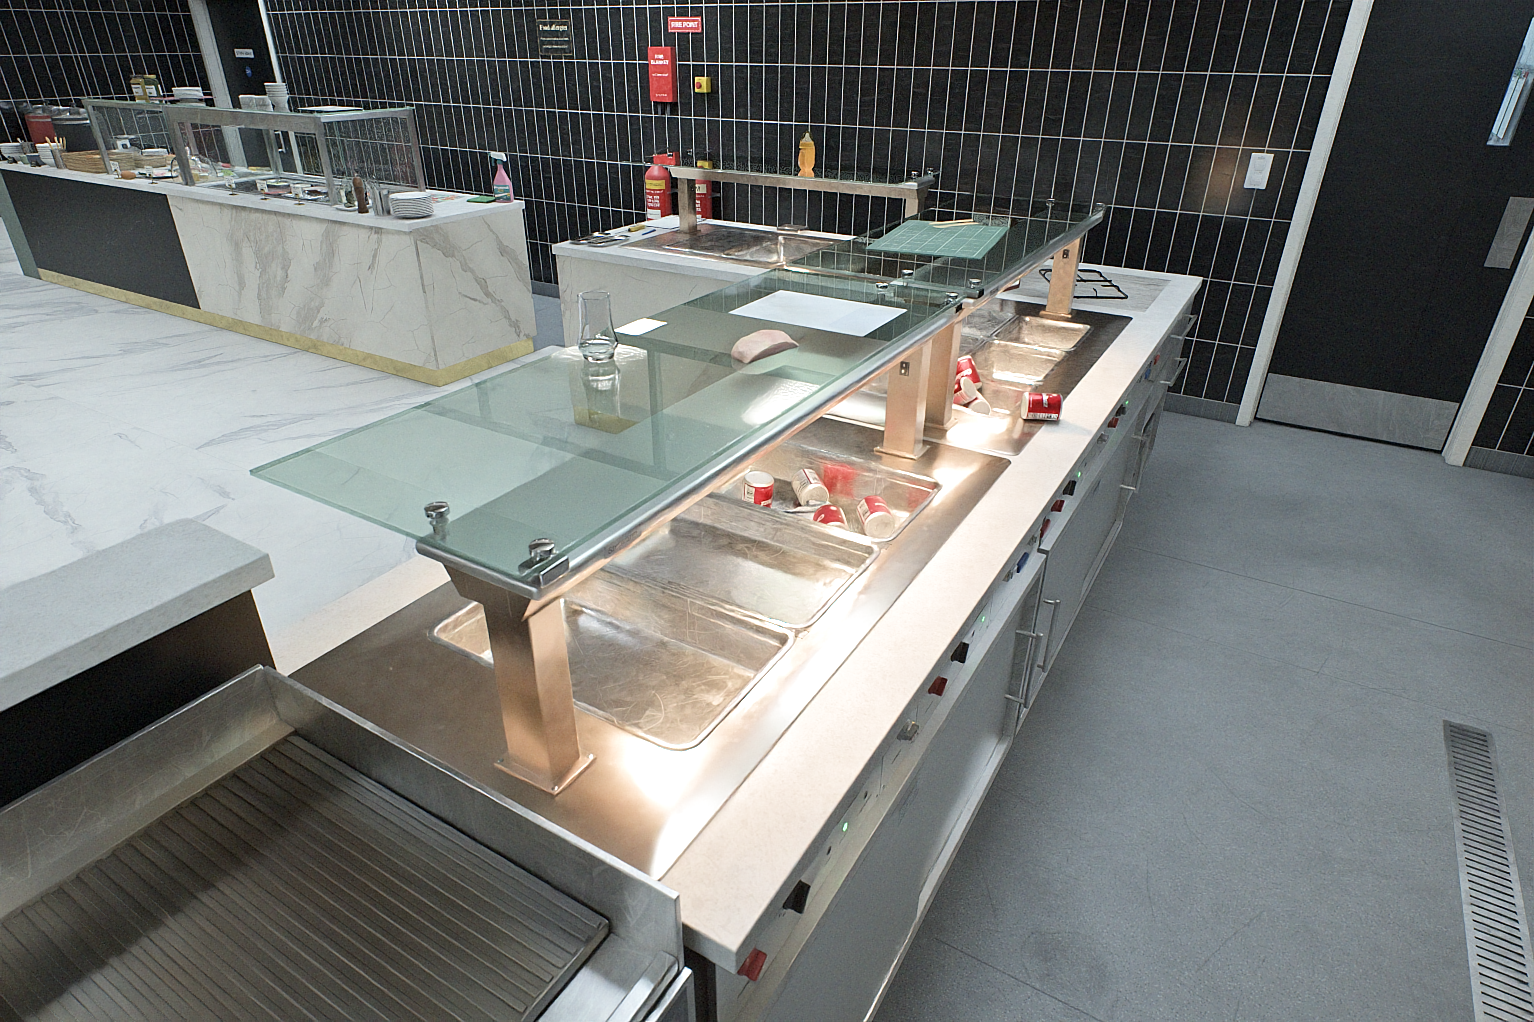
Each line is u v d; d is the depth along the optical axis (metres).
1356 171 3.952
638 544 1.782
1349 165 3.957
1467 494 3.845
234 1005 0.874
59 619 1.029
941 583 1.556
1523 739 2.497
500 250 5.107
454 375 5.050
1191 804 2.281
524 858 1.014
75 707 1.041
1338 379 4.314
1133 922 1.975
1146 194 4.331
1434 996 1.825
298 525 3.565
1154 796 2.304
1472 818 2.243
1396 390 4.207
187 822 1.081
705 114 5.410
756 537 1.793
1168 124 4.165
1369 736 2.506
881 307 1.797
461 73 6.286
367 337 5.143
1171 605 3.083
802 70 4.981
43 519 3.602
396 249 4.694
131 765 1.070
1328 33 3.731
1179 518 3.643
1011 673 2.202
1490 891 2.050
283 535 3.493
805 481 1.974
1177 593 3.150
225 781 1.136
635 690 1.437
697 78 5.280
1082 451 2.061
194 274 5.863
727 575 1.681
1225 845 2.165
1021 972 1.868
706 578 1.671
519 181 6.410
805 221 5.349
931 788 1.634
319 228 4.966
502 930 0.949
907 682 1.316
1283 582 3.216
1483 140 3.691
